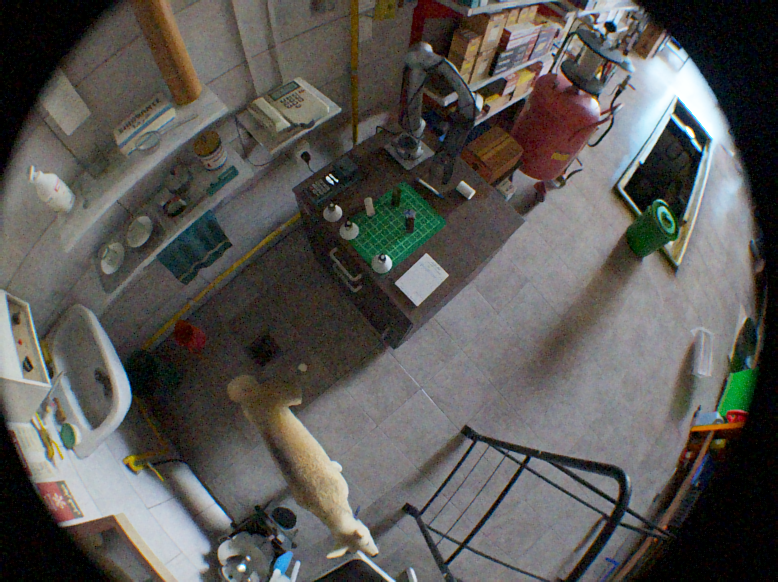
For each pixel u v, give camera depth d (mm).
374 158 1270
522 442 1674
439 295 1135
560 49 1264
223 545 1030
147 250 942
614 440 1668
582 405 1731
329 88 1209
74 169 650
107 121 640
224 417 1660
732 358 1815
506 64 1454
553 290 1912
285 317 1817
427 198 1230
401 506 1572
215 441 1620
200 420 1646
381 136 1302
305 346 1781
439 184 1249
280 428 1219
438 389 1746
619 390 1755
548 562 1451
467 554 1489
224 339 1772
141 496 1013
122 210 923
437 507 1573
